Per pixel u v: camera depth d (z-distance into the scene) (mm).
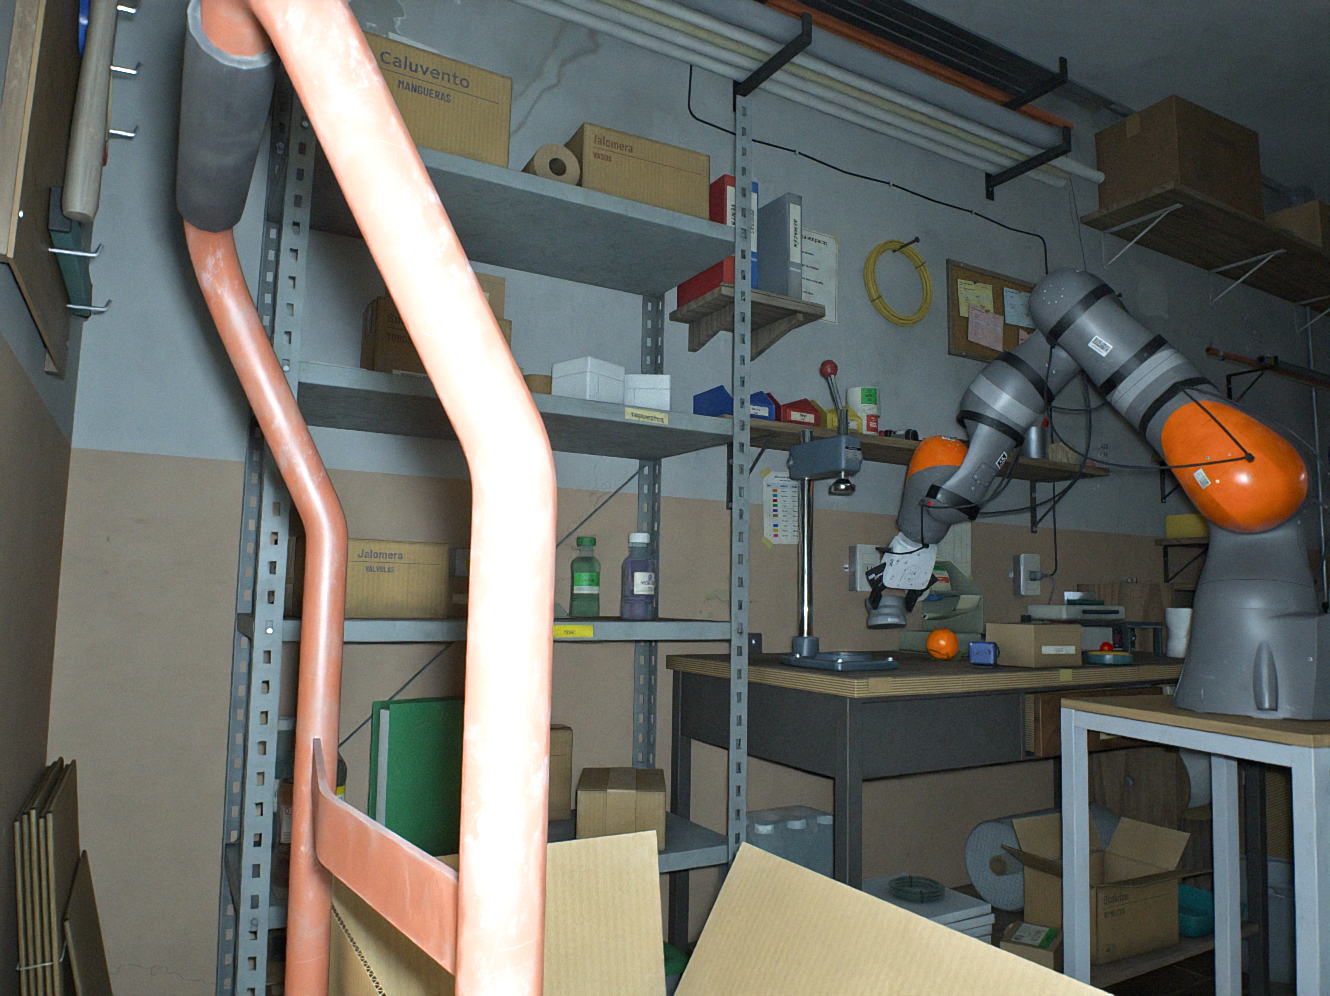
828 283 2238
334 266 1647
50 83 762
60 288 959
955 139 2375
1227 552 1407
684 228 1592
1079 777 1488
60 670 1383
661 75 2045
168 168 1519
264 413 524
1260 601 1309
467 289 255
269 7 249
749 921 756
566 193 1481
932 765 1513
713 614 1992
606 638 1450
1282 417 3327
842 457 1629
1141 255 2943
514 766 246
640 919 779
